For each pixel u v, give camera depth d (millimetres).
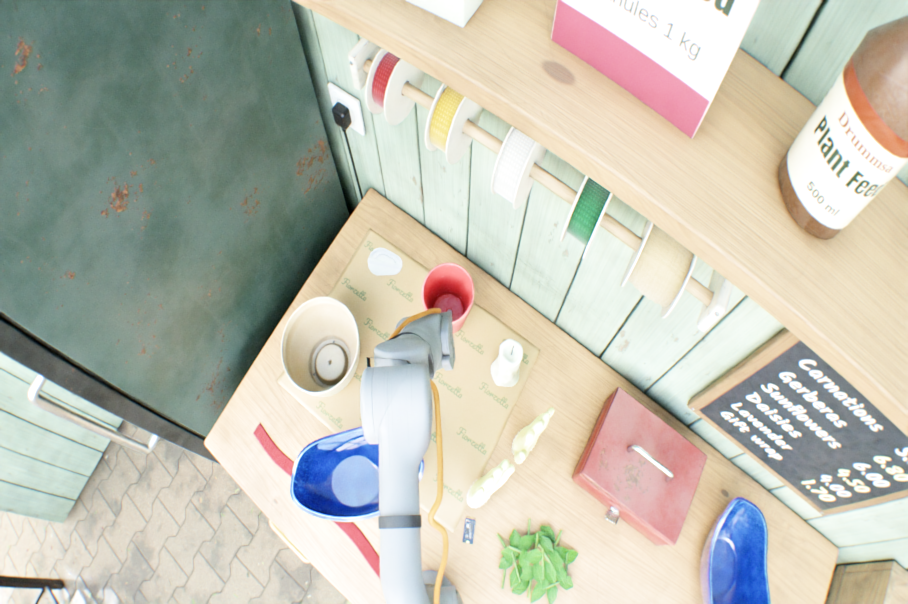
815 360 545
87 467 1736
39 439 1443
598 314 891
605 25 339
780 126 355
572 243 794
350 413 972
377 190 1159
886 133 222
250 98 768
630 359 919
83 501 1748
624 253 722
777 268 309
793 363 581
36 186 479
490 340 1017
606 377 980
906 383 272
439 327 684
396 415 457
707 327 542
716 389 755
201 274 844
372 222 1124
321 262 1092
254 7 683
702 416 842
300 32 880
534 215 813
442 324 694
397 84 639
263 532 1722
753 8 247
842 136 253
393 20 400
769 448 751
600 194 551
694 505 878
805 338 304
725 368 729
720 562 828
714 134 351
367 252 1097
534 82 370
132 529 1715
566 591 839
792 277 306
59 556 1659
